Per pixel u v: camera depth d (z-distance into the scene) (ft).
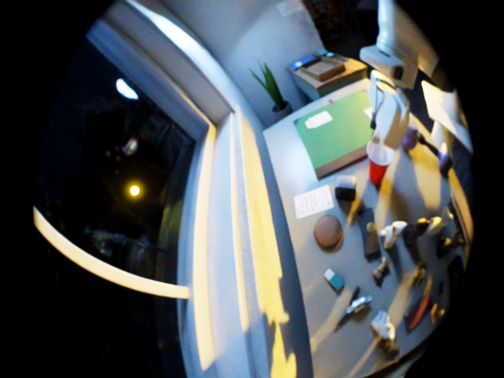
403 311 0.417
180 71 1.276
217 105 1.766
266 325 0.622
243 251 0.884
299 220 1.396
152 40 0.802
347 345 0.592
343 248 1.036
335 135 1.496
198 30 1.922
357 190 1.150
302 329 1.180
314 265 1.124
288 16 1.845
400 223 0.572
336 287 0.899
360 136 1.284
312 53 2.497
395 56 0.227
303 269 1.164
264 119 4.222
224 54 2.583
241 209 1.046
